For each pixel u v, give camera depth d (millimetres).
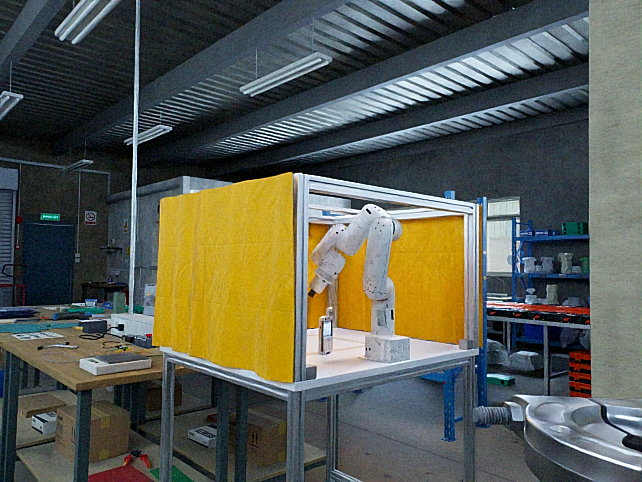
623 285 882
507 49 5874
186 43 5822
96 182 11284
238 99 7766
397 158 10662
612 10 914
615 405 347
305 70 4712
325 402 4525
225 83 7122
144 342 2570
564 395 4931
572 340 7221
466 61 6216
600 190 915
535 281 8377
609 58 913
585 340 7042
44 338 2890
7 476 2684
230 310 1543
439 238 2128
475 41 5265
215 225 1648
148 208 9839
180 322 1783
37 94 7685
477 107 7303
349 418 4061
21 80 7115
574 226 7372
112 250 10812
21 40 5208
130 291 3145
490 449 3426
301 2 4625
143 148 11097
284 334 1353
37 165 10468
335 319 2545
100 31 5582
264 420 2638
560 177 8143
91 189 11209
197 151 11300
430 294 2166
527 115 8421
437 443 3520
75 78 6987
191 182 8897
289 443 1361
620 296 884
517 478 2967
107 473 2322
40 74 6877
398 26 5336
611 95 908
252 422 2599
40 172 10538
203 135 9505
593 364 913
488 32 5158
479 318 1993
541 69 6454
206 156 11840
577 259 7903
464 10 5000
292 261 1344
